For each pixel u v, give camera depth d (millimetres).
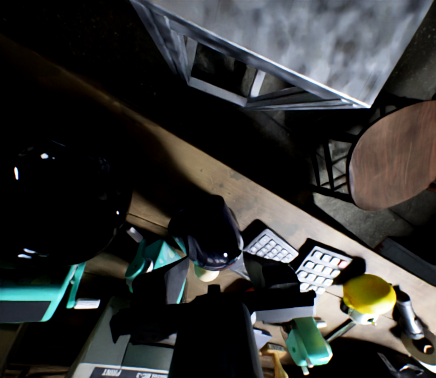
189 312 130
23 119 215
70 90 210
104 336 274
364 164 685
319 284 400
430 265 1249
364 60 243
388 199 771
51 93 209
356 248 392
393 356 578
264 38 217
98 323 288
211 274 284
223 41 216
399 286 472
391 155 691
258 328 462
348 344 565
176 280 190
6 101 207
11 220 219
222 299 134
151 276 161
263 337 456
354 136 666
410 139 674
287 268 165
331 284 431
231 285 383
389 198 771
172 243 317
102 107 220
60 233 246
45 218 248
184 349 105
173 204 287
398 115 618
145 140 242
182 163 262
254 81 783
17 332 300
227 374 89
